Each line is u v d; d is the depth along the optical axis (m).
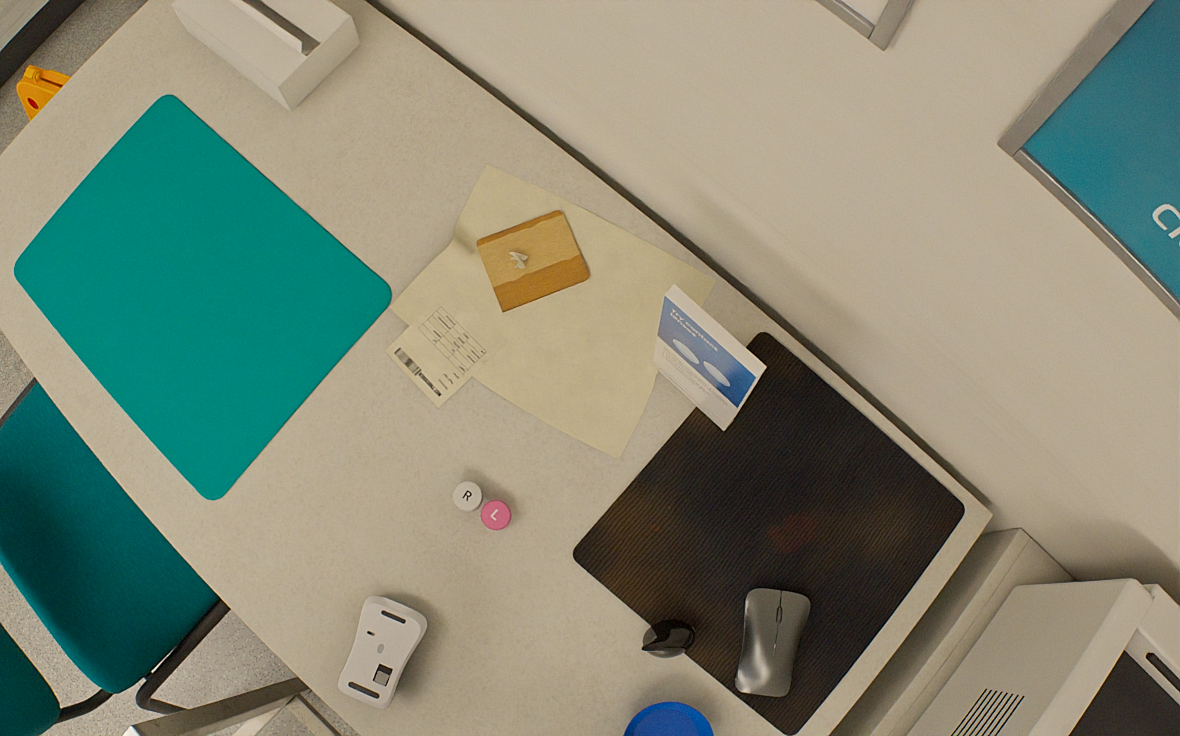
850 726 0.931
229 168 0.985
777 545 0.899
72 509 1.153
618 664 0.872
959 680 0.842
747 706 0.863
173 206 0.974
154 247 0.961
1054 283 0.569
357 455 0.915
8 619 1.541
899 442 0.929
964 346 0.731
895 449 0.924
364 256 0.965
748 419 0.929
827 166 0.678
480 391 0.933
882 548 0.899
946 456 0.933
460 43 0.996
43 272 0.953
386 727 0.851
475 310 0.952
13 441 1.178
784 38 0.586
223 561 0.885
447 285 0.958
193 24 0.979
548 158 0.996
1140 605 0.654
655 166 0.904
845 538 0.901
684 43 0.682
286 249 0.963
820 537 0.901
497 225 0.975
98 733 1.497
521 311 0.953
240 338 0.938
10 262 0.958
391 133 1.000
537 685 0.865
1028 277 0.588
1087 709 0.687
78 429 0.913
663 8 0.661
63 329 0.937
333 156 0.993
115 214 0.971
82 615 1.120
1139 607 0.654
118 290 0.949
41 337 0.937
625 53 0.760
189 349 0.934
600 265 0.967
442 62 1.023
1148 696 0.694
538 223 0.972
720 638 0.876
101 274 0.953
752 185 0.791
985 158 0.529
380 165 0.991
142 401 0.920
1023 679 0.718
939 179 0.584
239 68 1.004
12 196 0.979
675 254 0.972
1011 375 0.706
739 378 0.756
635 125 0.861
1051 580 0.904
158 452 0.910
